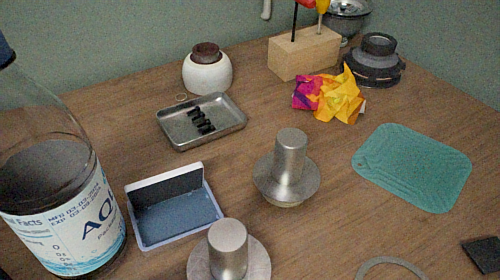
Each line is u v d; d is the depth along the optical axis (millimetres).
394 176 451
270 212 415
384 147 490
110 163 475
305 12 775
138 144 501
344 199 428
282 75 612
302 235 392
